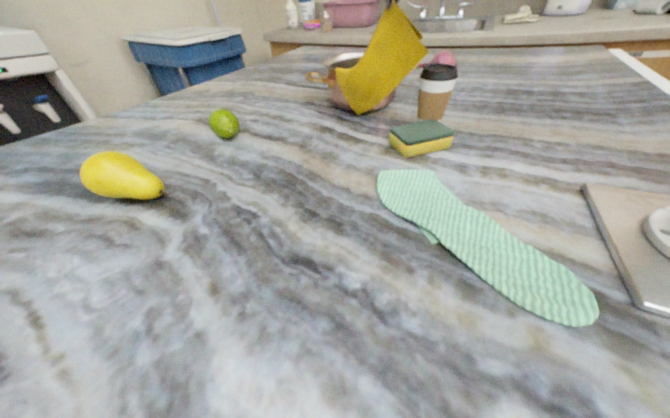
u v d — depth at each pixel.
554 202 0.339
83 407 0.201
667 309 0.226
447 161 0.427
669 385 0.196
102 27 1.321
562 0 1.239
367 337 0.221
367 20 1.509
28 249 0.324
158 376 0.210
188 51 1.246
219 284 0.268
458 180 0.385
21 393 0.212
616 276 0.258
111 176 0.353
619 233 0.286
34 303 0.268
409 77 0.807
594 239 0.292
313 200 0.366
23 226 0.355
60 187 0.421
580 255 0.277
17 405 0.206
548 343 0.215
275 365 0.209
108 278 0.284
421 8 1.535
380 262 0.278
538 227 0.308
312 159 0.455
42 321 0.253
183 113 0.656
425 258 0.280
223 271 0.280
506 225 0.312
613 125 0.485
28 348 0.236
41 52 0.907
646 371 0.202
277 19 2.091
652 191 0.347
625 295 0.244
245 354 0.217
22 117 0.971
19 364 0.227
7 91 0.934
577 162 0.404
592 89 0.622
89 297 0.268
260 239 0.313
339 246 0.298
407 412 0.184
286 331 0.228
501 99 0.619
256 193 0.386
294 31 1.548
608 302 0.239
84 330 0.243
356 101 0.551
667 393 0.193
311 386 0.197
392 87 0.507
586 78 0.681
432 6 1.601
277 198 0.374
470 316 0.231
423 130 0.450
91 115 1.046
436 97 0.478
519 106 0.580
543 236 0.297
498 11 1.495
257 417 0.187
